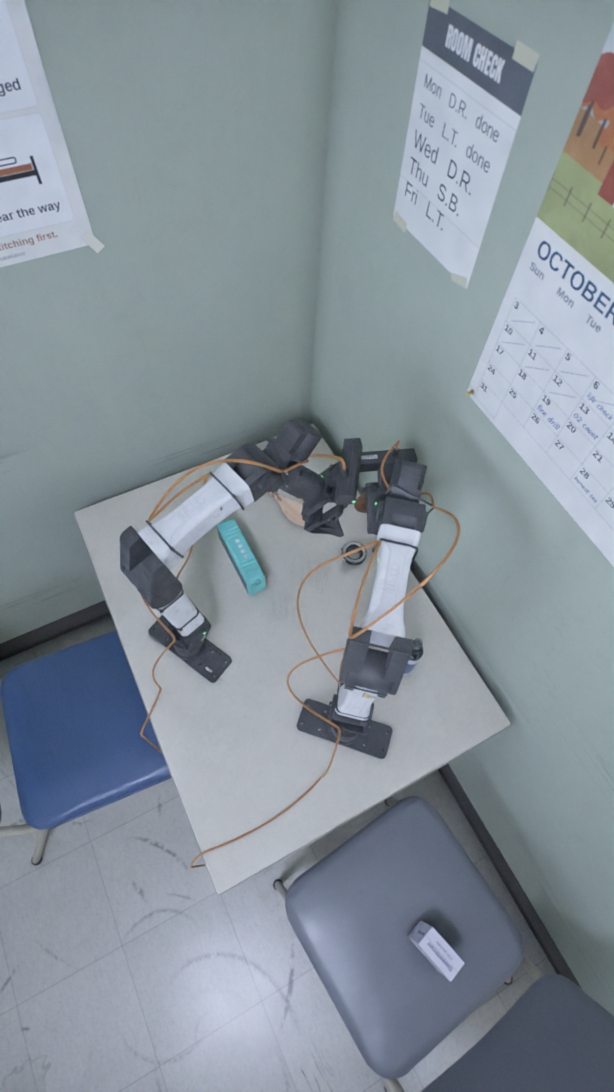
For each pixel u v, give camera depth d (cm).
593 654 91.9
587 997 105.3
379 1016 117.3
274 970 157.5
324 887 128.4
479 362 89.2
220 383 140.5
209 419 149.2
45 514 148.6
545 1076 96.3
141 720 144.2
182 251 107.4
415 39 75.1
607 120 56.6
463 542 116.0
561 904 141.3
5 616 177.7
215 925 162.0
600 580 83.8
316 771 114.6
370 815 178.4
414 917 126.4
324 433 163.4
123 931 160.1
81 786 136.2
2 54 72.8
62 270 99.4
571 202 63.8
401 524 89.1
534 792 130.7
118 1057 146.5
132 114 85.4
